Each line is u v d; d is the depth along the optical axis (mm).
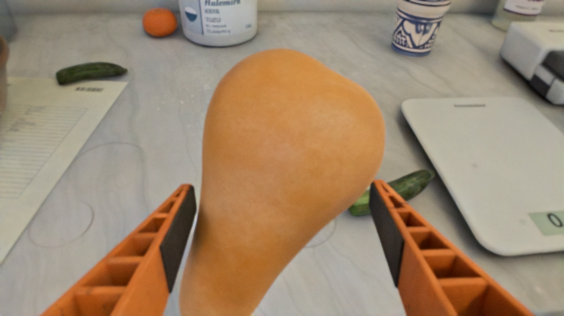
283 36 606
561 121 454
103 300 90
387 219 126
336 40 603
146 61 523
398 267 115
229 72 128
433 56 575
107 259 102
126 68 489
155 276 106
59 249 286
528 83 525
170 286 116
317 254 294
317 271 282
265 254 128
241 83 118
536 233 295
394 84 503
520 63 525
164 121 417
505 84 519
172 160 369
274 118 111
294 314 256
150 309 101
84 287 91
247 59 127
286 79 115
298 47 577
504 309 86
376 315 257
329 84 118
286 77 116
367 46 591
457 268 103
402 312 260
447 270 105
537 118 423
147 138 393
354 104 117
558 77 467
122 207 321
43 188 332
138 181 345
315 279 277
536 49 493
